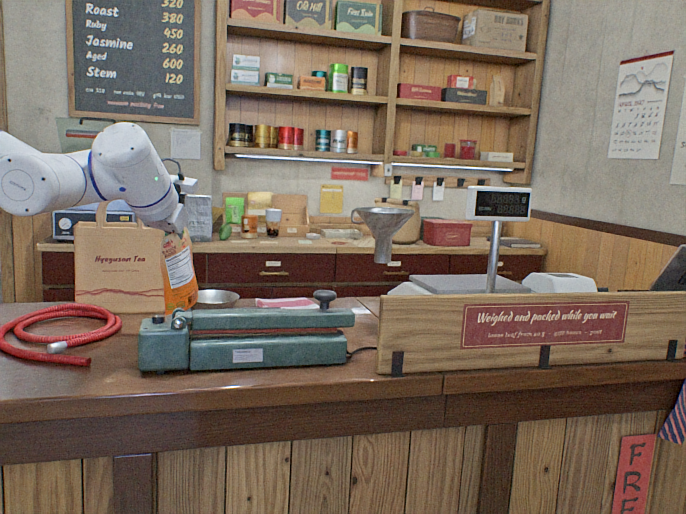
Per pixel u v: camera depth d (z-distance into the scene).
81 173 1.015
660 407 1.386
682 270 1.659
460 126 3.351
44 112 2.776
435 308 1.179
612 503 1.431
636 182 2.543
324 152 2.945
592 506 1.413
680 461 1.465
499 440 1.280
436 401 1.216
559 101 3.068
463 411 1.239
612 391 1.338
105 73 2.805
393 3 2.915
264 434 1.125
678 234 2.314
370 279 2.888
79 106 2.800
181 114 2.931
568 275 1.662
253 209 3.040
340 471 1.209
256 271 2.725
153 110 2.892
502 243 3.164
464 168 3.418
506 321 1.229
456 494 1.298
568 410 1.314
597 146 2.784
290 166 3.139
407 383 1.169
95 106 2.819
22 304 1.537
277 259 2.742
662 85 2.404
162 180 1.100
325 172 3.197
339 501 1.221
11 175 0.890
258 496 1.169
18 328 1.286
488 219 1.417
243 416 1.106
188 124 2.943
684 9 2.309
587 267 2.829
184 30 2.866
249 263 2.709
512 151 3.393
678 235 2.310
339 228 3.239
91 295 1.466
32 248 2.857
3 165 0.887
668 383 1.380
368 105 3.174
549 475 1.359
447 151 3.193
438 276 1.626
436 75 3.257
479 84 3.336
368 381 1.146
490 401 1.253
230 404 1.076
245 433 1.114
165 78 2.881
